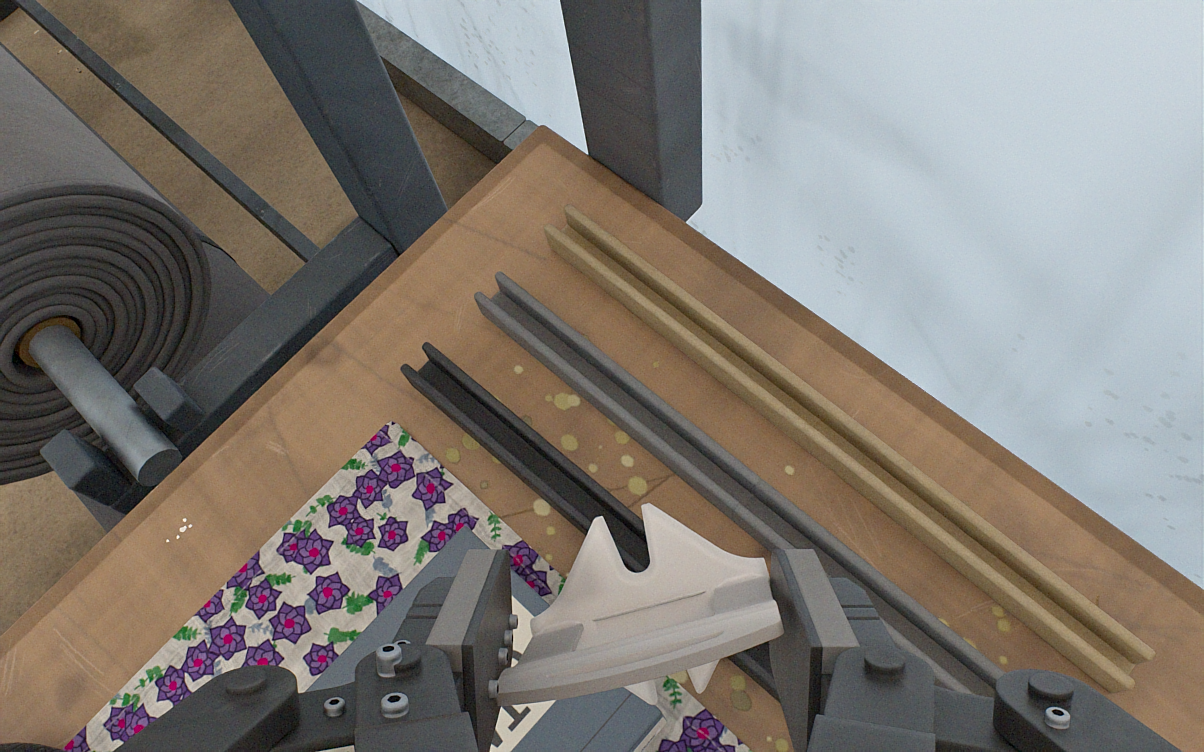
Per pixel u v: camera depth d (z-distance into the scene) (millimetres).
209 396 638
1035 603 337
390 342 432
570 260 433
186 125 1700
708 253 432
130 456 593
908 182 932
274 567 393
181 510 410
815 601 136
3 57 716
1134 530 1102
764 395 381
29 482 1439
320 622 381
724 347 407
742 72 998
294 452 415
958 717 113
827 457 375
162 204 652
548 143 468
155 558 402
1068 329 917
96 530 1393
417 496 399
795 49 904
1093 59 669
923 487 361
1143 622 346
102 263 644
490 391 416
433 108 1587
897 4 765
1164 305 798
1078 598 335
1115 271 812
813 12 845
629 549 376
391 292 443
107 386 620
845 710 106
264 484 411
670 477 391
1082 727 101
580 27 376
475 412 408
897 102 859
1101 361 916
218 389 640
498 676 148
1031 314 943
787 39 901
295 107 573
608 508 377
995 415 1142
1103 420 986
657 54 361
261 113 1689
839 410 375
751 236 1258
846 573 362
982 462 378
